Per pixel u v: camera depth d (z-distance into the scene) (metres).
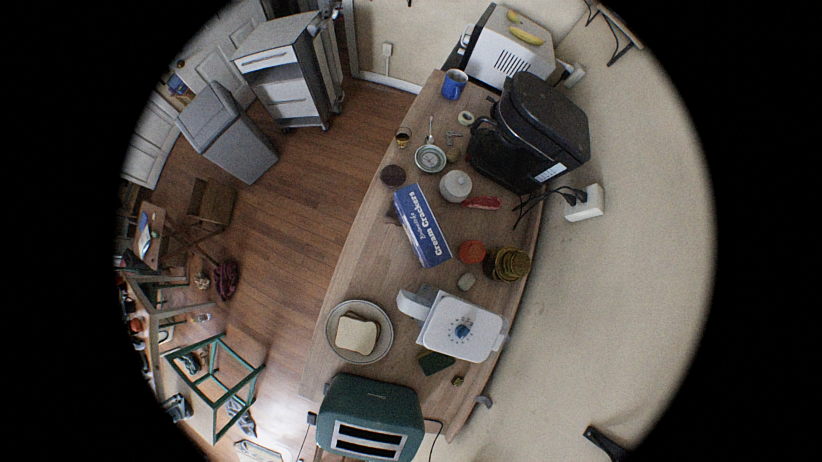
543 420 0.279
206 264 1.182
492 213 0.605
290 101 1.006
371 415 0.340
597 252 0.350
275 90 0.890
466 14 0.724
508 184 0.587
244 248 1.260
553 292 0.453
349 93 1.505
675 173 0.161
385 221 0.560
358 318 0.499
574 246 0.432
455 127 0.623
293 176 1.371
